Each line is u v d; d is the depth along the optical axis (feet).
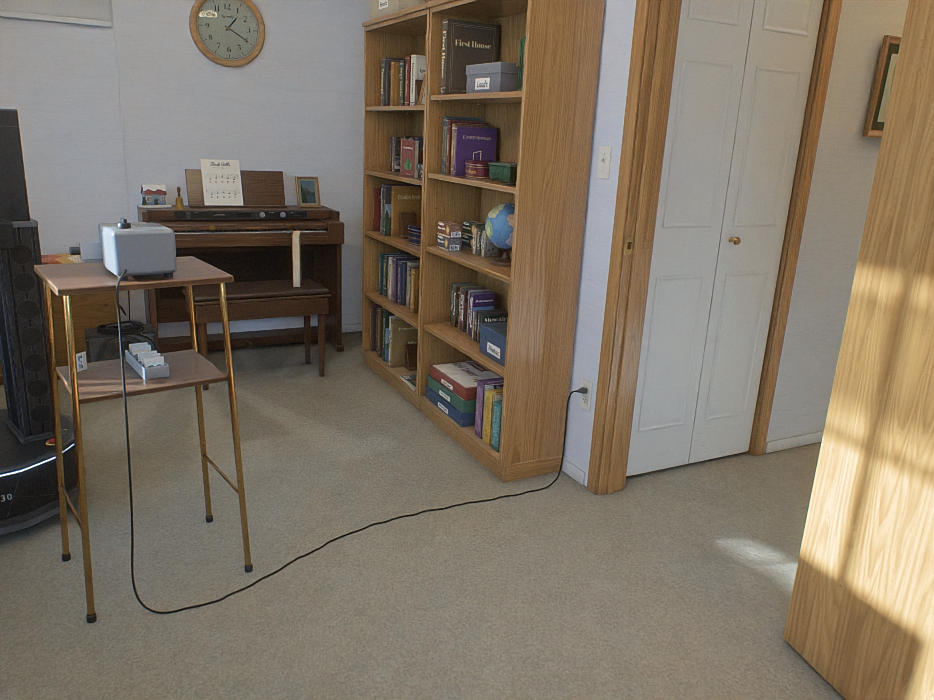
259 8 13.465
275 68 13.866
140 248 6.040
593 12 8.208
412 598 7.012
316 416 11.273
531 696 5.862
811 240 9.991
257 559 7.511
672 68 7.993
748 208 9.352
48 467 7.731
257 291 12.211
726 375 10.010
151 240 6.076
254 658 6.123
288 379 12.840
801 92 9.240
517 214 8.466
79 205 13.005
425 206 10.693
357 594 7.030
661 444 9.810
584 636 6.600
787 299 10.030
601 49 8.419
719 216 9.176
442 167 10.559
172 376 6.672
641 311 8.736
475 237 10.320
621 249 8.370
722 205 9.149
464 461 9.988
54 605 6.654
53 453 7.759
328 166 14.819
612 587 7.344
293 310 12.427
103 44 12.519
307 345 13.642
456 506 8.777
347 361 13.987
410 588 7.163
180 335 14.396
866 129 9.795
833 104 9.481
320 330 12.809
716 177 8.971
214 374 6.781
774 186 9.456
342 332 15.888
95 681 5.788
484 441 9.906
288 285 12.782
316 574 7.310
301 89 14.182
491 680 6.011
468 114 10.597
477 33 9.947
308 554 7.630
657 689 6.005
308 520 8.300
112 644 6.201
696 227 9.052
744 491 9.532
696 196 8.904
